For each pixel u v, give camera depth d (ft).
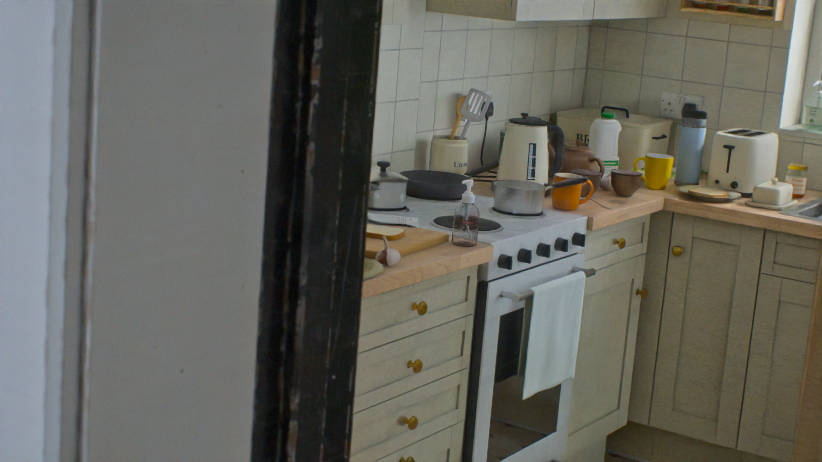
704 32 16.495
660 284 15.154
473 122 15.353
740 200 15.027
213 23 2.394
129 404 2.390
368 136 2.834
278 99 2.575
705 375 15.044
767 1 15.869
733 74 16.375
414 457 11.768
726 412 14.943
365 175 2.849
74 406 2.306
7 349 2.305
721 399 14.954
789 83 16.187
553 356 12.872
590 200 14.349
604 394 14.867
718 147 15.266
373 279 10.536
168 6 2.297
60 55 2.162
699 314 14.988
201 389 2.541
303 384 2.731
